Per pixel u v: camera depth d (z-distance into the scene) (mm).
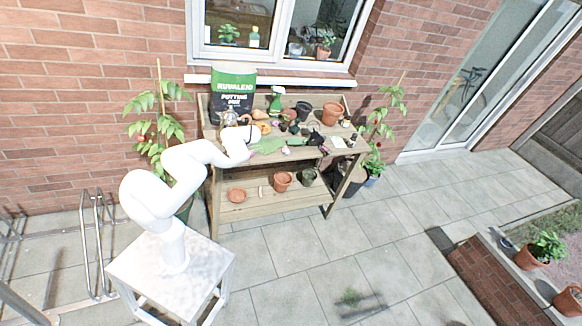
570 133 3772
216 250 1280
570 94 3679
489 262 2102
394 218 2634
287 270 1988
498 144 4179
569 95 3689
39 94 1324
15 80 1246
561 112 3833
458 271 2347
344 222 2444
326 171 2828
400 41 1970
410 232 2555
